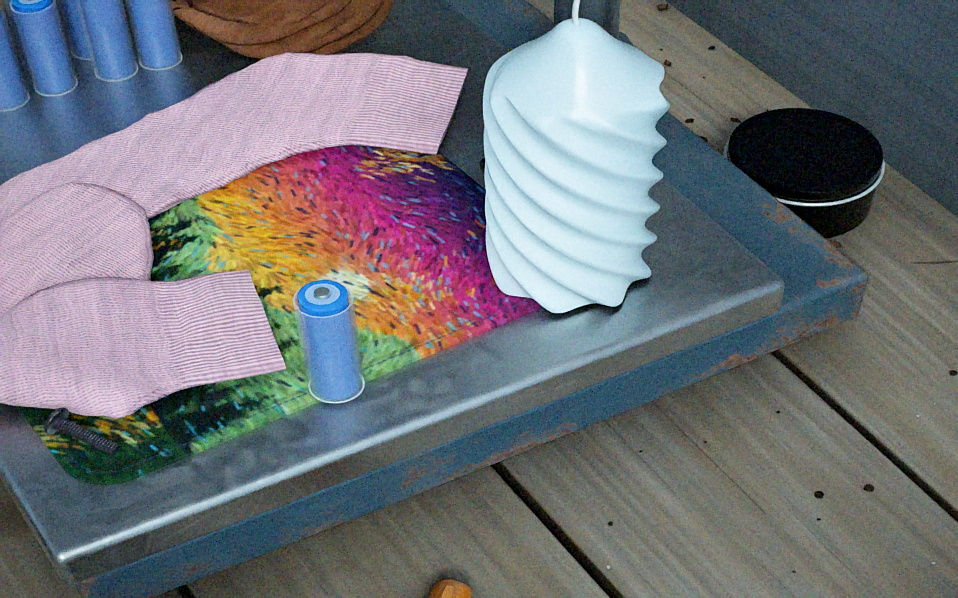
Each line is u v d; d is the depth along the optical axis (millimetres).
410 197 757
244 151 774
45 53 803
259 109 797
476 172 774
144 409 663
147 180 759
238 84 814
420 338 691
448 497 729
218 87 814
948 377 777
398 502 727
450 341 689
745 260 726
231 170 763
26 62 841
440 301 707
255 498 642
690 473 736
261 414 660
